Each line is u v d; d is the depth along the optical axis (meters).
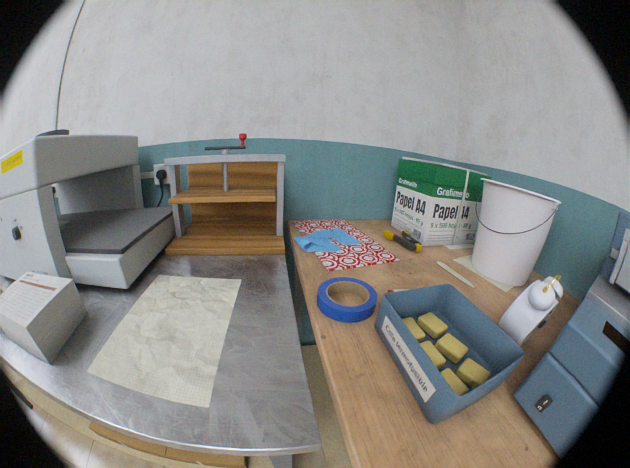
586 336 0.083
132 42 0.489
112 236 0.395
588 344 0.077
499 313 0.348
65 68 0.395
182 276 0.450
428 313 0.343
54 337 0.162
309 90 0.735
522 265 0.410
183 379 0.218
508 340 0.205
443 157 0.924
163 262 0.497
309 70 0.704
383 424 0.182
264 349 0.292
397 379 0.243
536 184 0.507
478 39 0.563
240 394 0.216
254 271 0.502
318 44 0.665
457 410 0.164
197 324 0.320
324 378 0.933
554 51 0.239
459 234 0.711
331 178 0.875
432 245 0.700
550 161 0.429
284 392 0.227
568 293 0.358
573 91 0.243
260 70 0.674
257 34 0.611
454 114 0.852
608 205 0.215
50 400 0.315
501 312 0.349
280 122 0.763
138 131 0.655
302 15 0.603
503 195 0.421
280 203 0.633
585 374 0.065
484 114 0.695
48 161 0.221
